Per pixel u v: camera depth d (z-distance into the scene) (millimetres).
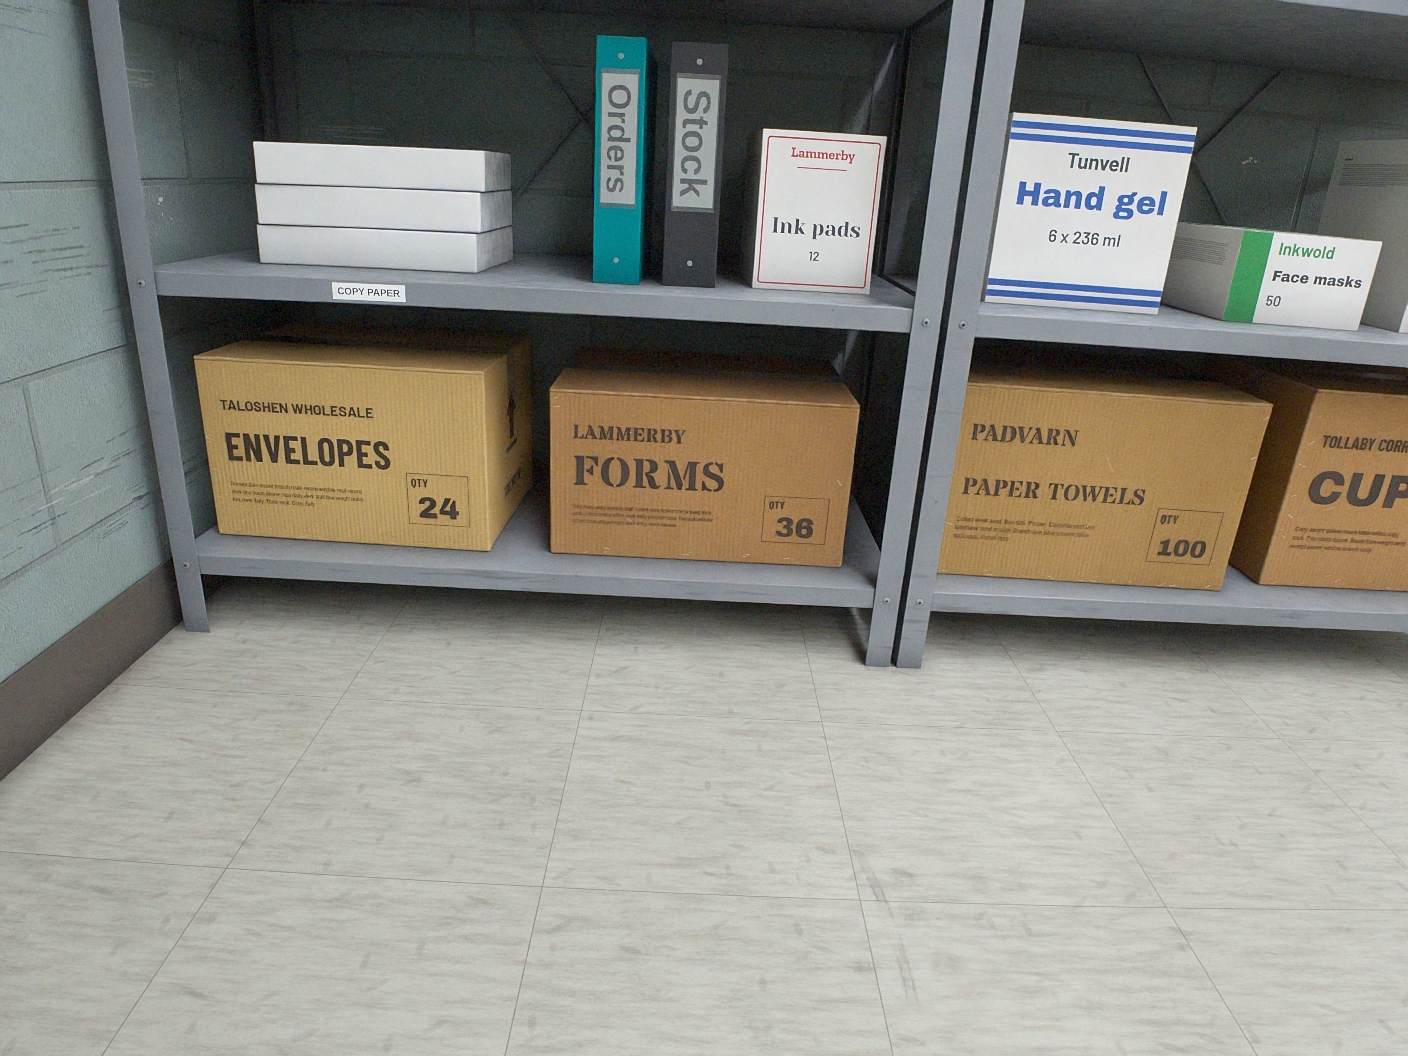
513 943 783
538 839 910
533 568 1237
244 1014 697
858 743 1099
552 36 1401
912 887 874
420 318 1560
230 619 1298
